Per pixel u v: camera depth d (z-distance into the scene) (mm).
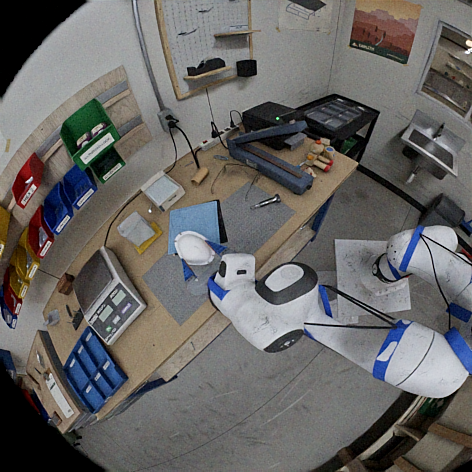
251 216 703
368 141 1586
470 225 1384
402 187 1805
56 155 310
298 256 1579
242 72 678
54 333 372
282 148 880
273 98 1069
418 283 1447
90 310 414
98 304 431
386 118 1359
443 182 1380
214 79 656
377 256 698
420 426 529
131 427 618
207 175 803
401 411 842
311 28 710
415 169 1320
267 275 332
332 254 1590
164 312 526
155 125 636
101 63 238
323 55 1013
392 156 1627
